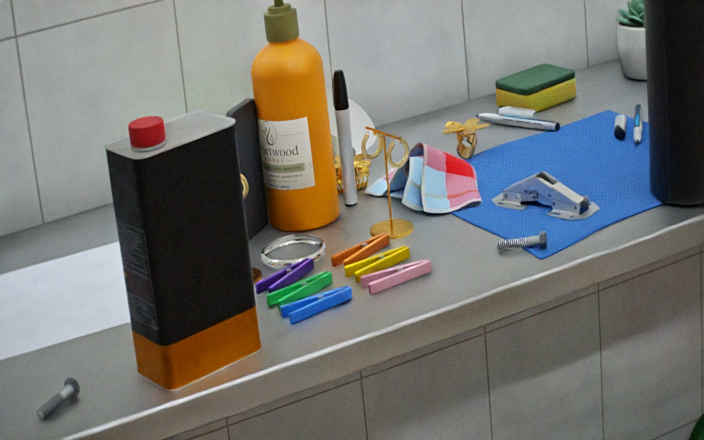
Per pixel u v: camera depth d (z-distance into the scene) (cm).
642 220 153.2
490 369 209.5
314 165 159.3
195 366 130.9
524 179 161.1
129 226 127.6
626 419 224.3
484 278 144.6
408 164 165.1
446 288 143.5
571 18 202.6
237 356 133.9
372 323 138.2
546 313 212.0
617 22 197.8
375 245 153.0
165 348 128.9
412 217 161.2
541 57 201.6
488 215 159.0
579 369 217.4
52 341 142.1
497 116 186.1
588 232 151.6
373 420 202.0
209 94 179.7
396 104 192.5
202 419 129.8
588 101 191.2
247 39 180.4
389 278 144.7
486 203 162.3
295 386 133.6
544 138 179.5
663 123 153.5
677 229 151.2
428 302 141.0
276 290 146.3
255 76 157.9
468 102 196.3
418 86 193.4
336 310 141.7
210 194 128.8
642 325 221.5
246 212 159.2
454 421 208.6
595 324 216.9
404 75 192.1
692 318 226.2
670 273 221.8
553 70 193.3
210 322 131.2
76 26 169.7
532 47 200.6
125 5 172.0
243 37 180.1
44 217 173.1
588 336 216.8
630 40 195.0
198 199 128.1
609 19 205.7
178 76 177.2
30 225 172.4
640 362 223.0
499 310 142.5
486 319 142.0
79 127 172.7
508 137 181.7
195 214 128.1
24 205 171.5
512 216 158.1
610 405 222.0
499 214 158.9
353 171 165.3
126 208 127.2
